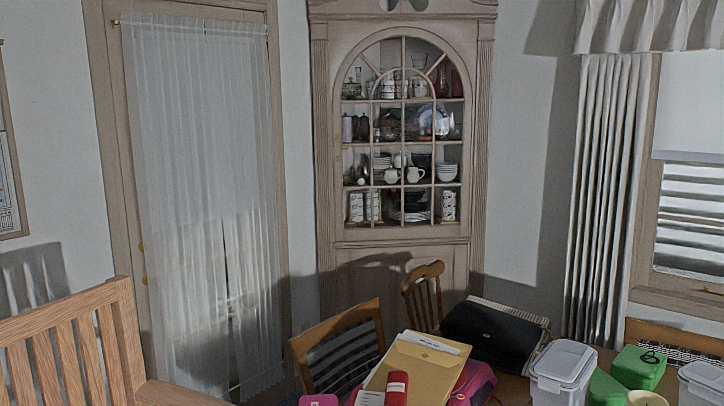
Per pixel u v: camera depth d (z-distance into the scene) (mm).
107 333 1297
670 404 1590
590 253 2606
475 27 2755
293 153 2737
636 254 2538
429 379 1514
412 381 1520
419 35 2738
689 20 2083
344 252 2960
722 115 2232
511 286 2990
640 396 1364
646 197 2484
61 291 1937
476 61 2794
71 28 1846
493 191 2957
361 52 2731
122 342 1340
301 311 2941
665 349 1839
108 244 2049
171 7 2123
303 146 2786
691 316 2424
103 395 1293
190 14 2191
